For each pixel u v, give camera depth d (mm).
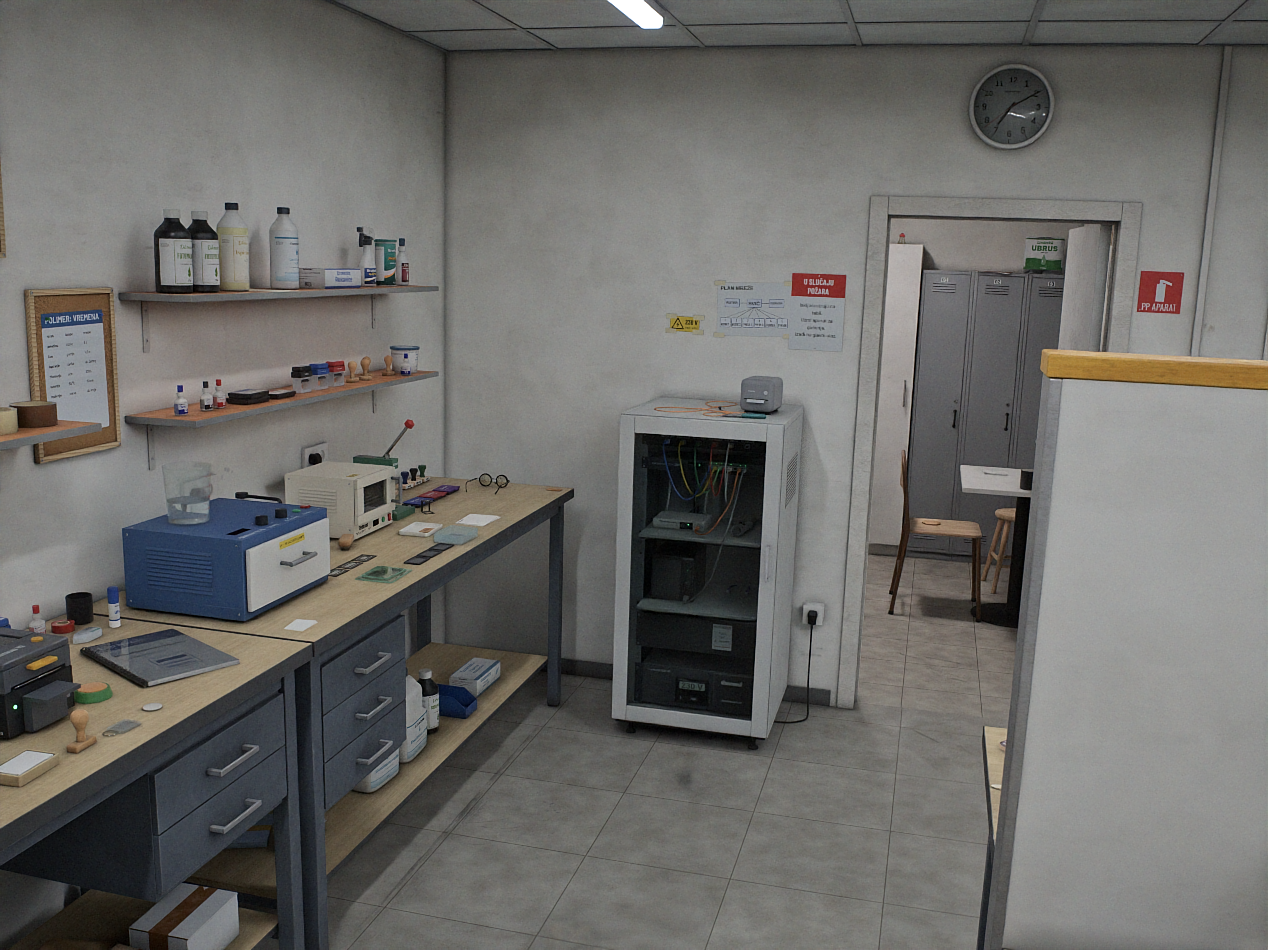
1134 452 1420
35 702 2090
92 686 2293
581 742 4339
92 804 2021
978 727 4591
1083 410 1427
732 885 3366
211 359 3333
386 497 3771
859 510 4588
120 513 3000
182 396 3006
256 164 3471
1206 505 1409
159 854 2208
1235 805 1464
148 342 3050
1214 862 1483
